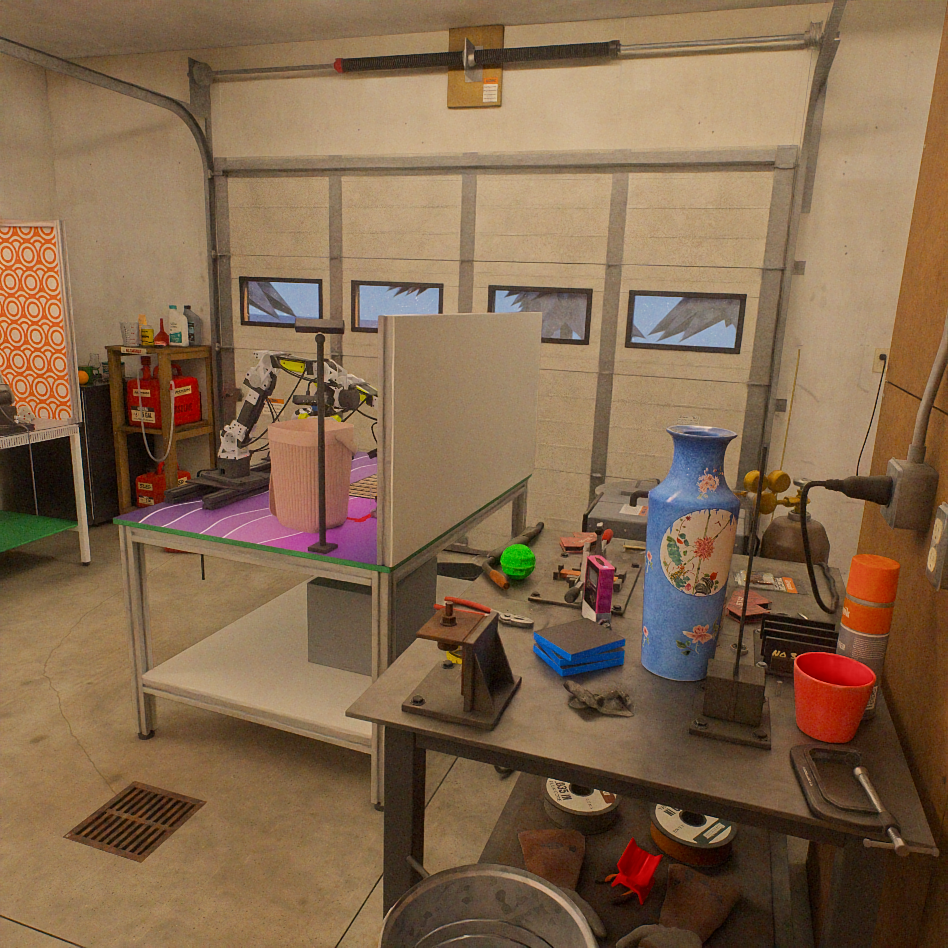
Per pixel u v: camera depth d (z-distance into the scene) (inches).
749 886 65.65
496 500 106.89
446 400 85.40
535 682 47.35
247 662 98.59
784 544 81.03
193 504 96.89
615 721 43.32
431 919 39.34
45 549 163.52
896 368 63.30
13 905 70.63
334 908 71.73
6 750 93.68
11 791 86.26
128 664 115.87
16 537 143.47
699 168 138.25
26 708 102.97
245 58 164.41
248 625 109.34
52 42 166.93
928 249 56.82
